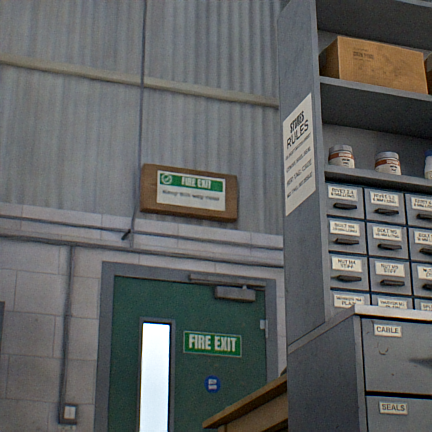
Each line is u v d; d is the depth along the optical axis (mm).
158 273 6186
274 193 6831
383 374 2627
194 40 7150
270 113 7102
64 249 6053
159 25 7105
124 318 5997
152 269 6184
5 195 6195
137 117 6743
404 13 3494
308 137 3124
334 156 3155
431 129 3464
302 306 2963
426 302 3000
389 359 2652
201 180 6587
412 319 2720
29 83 6582
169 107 6843
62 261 6016
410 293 2997
